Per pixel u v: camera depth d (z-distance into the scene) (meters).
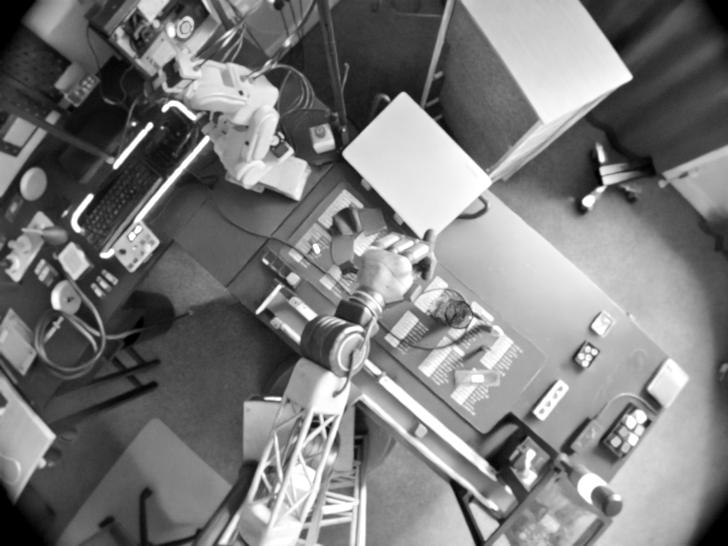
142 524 1.632
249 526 0.507
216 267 1.072
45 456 1.209
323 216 1.076
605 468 1.033
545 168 1.850
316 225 1.074
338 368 0.531
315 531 0.838
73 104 1.105
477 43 0.982
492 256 1.072
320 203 1.077
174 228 1.079
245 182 0.960
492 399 1.044
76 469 1.761
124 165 1.087
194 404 1.784
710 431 1.765
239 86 0.688
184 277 1.821
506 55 0.891
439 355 1.052
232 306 1.812
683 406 1.775
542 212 1.836
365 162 1.036
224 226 1.079
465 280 1.068
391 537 1.743
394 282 0.599
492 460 1.029
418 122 1.011
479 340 1.054
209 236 1.077
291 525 0.517
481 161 1.507
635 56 1.319
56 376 1.037
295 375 0.553
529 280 1.067
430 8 1.903
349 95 1.874
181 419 1.779
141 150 1.089
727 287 1.811
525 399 1.047
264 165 0.996
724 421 1.767
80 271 1.041
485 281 1.068
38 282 1.070
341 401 0.552
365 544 1.741
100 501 1.751
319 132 1.013
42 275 1.064
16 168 1.084
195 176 1.062
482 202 1.021
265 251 1.068
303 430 0.510
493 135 1.252
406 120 1.015
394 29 1.896
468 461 0.967
